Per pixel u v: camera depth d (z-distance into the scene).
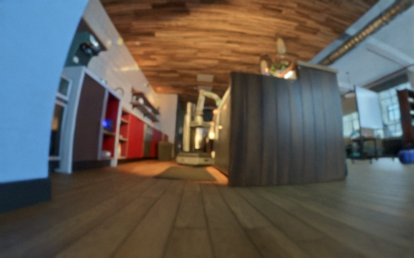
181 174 1.881
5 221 0.266
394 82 4.482
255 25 2.866
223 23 2.888
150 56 4.090
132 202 0.725
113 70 3.146
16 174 0.383
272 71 2.345
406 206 0.423
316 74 1.437
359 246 0.289
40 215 0.382
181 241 0.414
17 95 0.388
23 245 0.217
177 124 7.815
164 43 3.556
